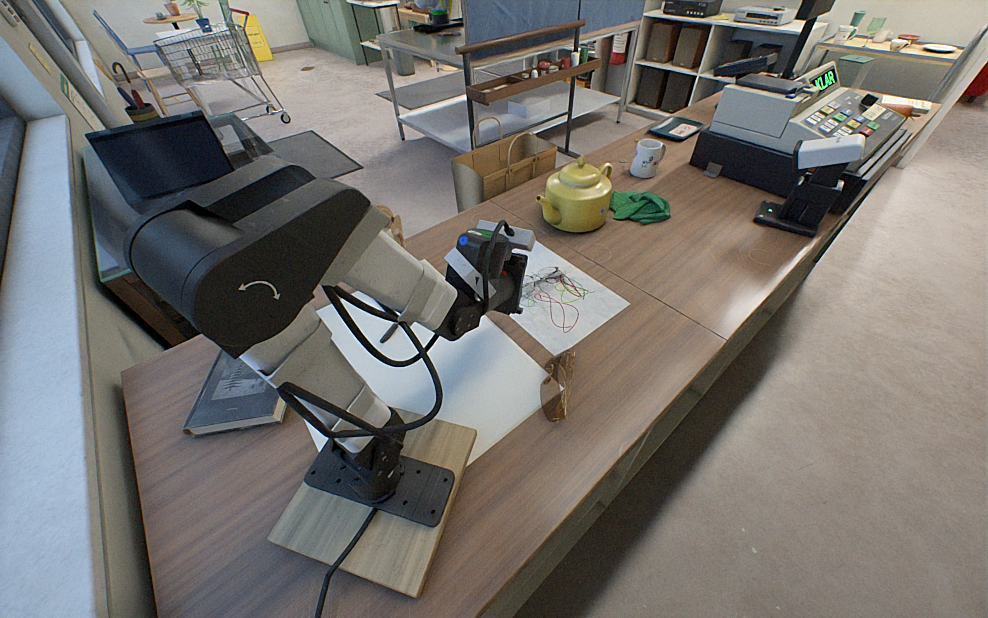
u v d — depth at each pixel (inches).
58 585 15.95
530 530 18.67
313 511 18.93
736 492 52.85
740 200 39.78
